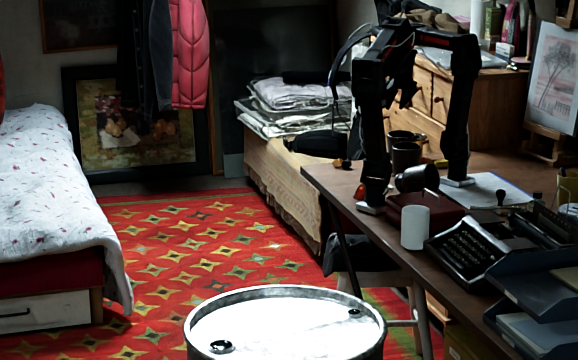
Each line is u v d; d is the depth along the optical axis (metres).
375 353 2.552
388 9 4.853
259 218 5.568
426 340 3.819
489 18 4.347
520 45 4.233
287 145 5.351
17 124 5.553
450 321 4.227
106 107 6.087
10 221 4.296
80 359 4.118
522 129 4.101
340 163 3.804
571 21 3.761
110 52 6.057
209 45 6.125
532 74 3.947
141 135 6.158
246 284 4.781
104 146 6.107
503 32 4.273
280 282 4.800
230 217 5.584
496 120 4.059
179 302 4.603
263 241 5.266
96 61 6.048
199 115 6.214
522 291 2.538
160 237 5.319
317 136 5.224
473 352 2.784
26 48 5.919
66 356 4.140
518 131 4.099
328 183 3.652
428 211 3.063
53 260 4.258
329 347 2.572
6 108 5.978
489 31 4.356
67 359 4.117
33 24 5.894
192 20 5.391
